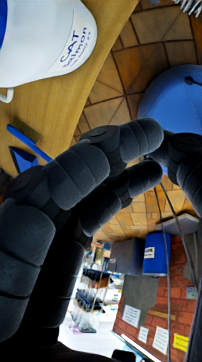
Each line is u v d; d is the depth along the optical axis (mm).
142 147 58
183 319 594
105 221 68
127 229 1616
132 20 241
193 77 244
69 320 2406
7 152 630
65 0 61
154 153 74
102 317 2979
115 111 567
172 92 300
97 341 1488
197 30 190
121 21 157
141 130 56
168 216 1147
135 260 1534
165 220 1221
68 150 51
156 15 201
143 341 663
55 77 301
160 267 1127
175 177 63
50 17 70
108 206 68
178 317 653
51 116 408
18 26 62
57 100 359
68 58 174
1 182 957
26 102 378
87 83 304
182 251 1256
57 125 432
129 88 469
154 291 1197
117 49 352
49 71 176
